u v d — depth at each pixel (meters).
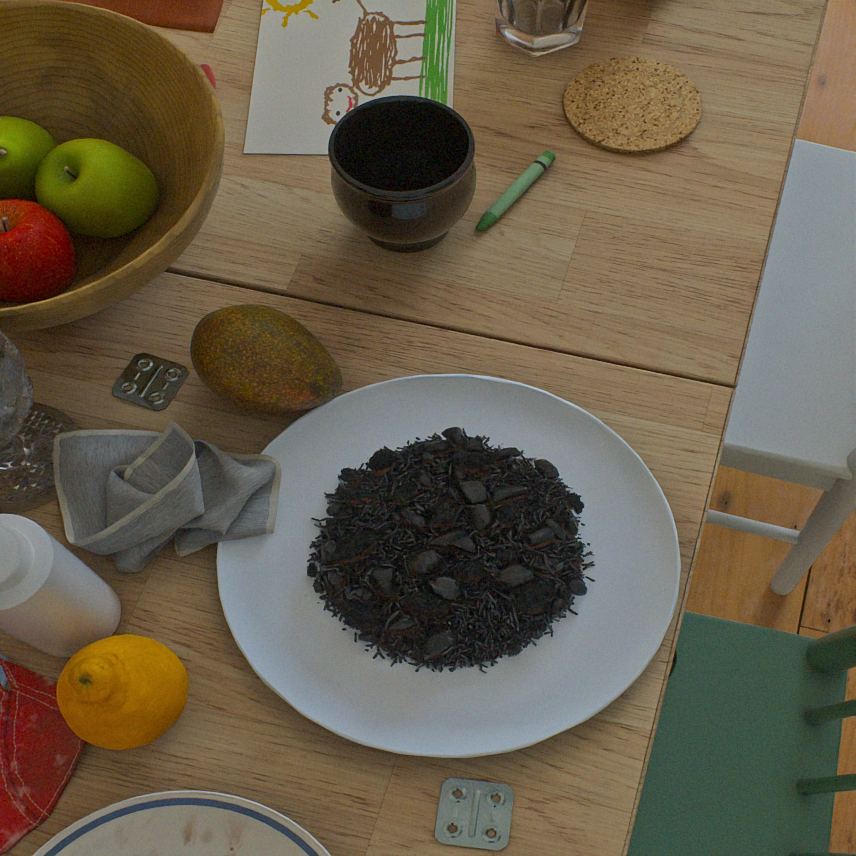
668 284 0.818
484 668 0.694
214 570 0.731
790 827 0.934
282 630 0.705
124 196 0.782
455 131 0.767
